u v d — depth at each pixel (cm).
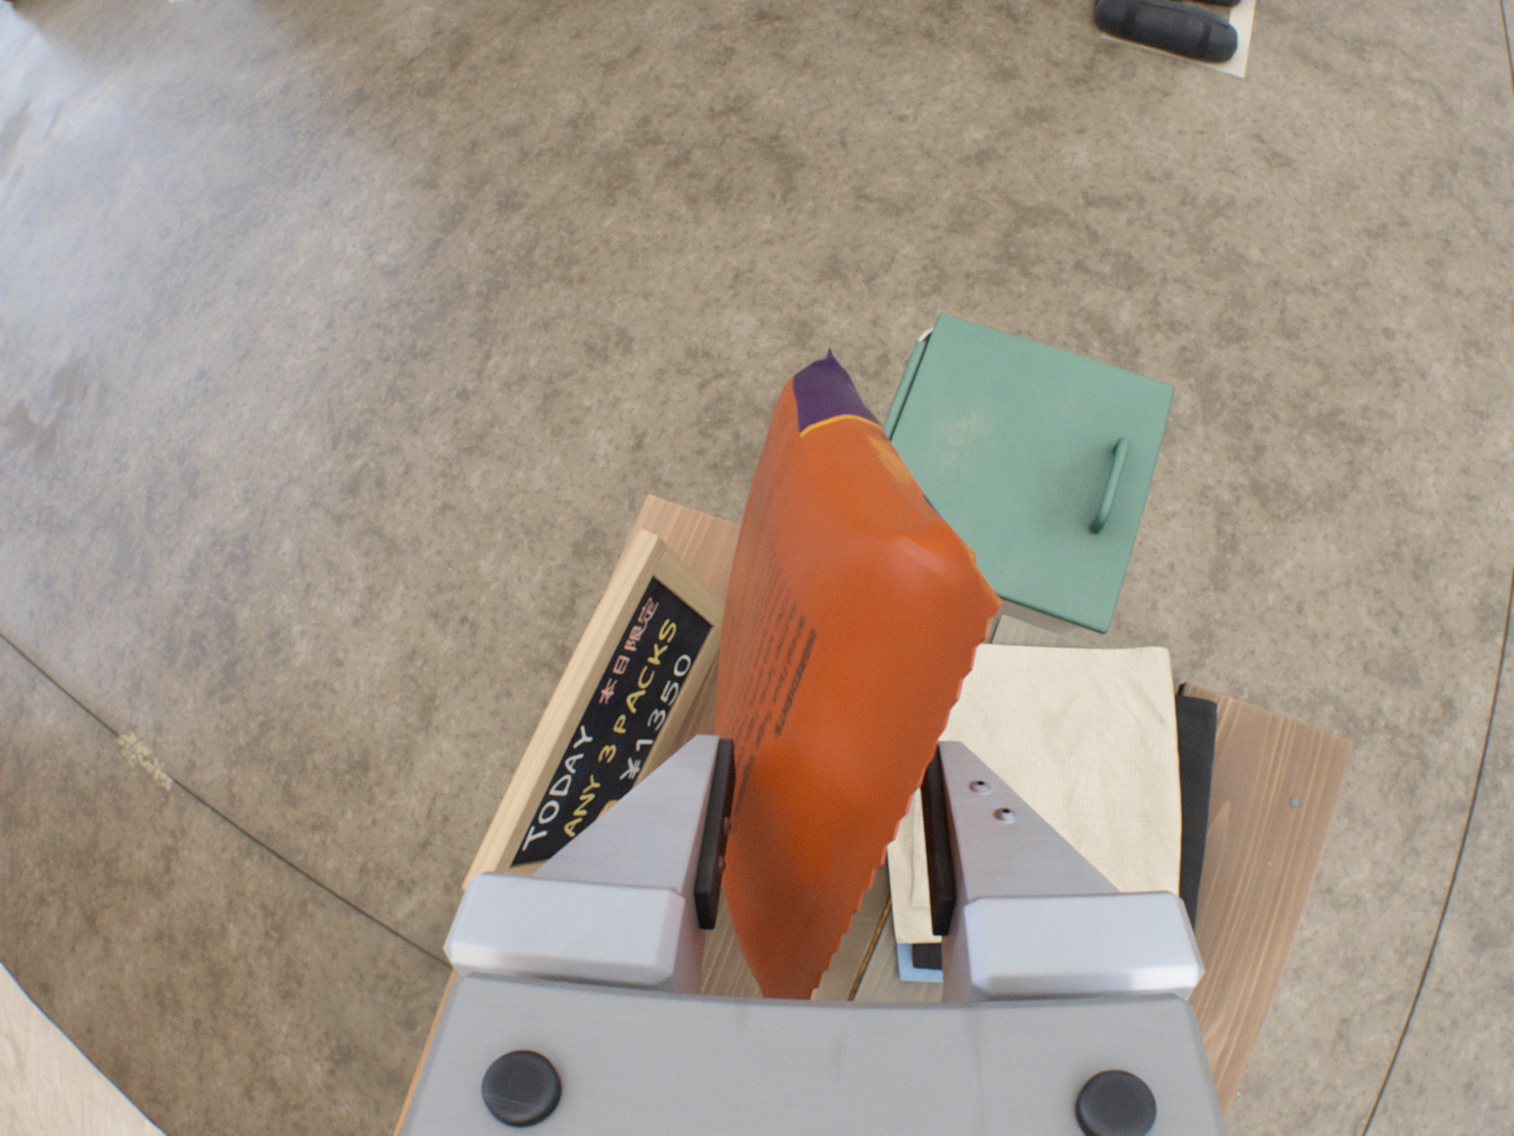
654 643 37.8
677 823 9.7
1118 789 41.3
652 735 42.9
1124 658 43.6
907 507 11.0
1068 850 9.1
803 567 11.4
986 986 7.2
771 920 11.5
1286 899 39.6
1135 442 72.2
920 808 42.9
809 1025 6.1
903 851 42.9
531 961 7.5
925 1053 5.8
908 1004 6.3
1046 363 75.3
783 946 11.2
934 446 74.9
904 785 8.7
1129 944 7.4
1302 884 39.6
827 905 10.1
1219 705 42.7
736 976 43.1
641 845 9.3
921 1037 6.0
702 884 9.4
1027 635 45.4
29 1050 122.1
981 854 9.1
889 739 9.4
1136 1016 6.0
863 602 9.8
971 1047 5.9
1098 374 74.3
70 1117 117.7
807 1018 6.1
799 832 10.8
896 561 9.4
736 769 12.4
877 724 9.7
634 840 9.4
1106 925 7.6
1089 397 73.9
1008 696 43.7
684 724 47.0
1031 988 7.2
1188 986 7.1
